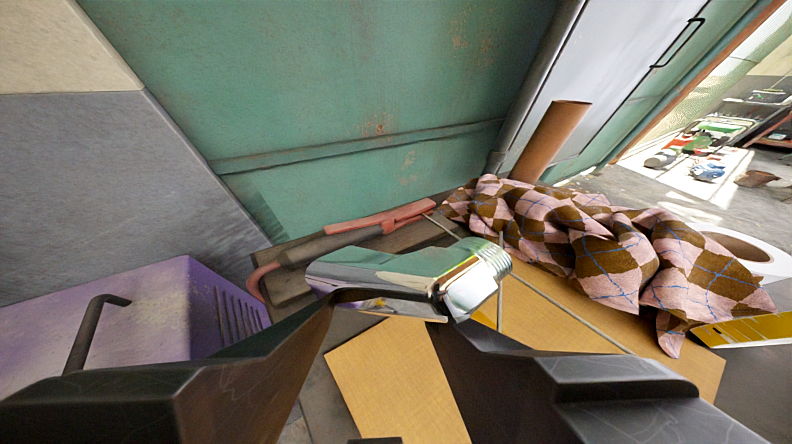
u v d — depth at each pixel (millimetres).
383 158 612
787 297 253
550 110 335
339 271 103
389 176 679
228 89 340
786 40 2596
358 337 202
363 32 378
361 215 748
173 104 320
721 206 1650
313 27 339
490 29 499
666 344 194
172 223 394
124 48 264
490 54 548
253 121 387
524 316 223
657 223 276
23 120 236
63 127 253
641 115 1688
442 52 479
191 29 280
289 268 252
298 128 436
